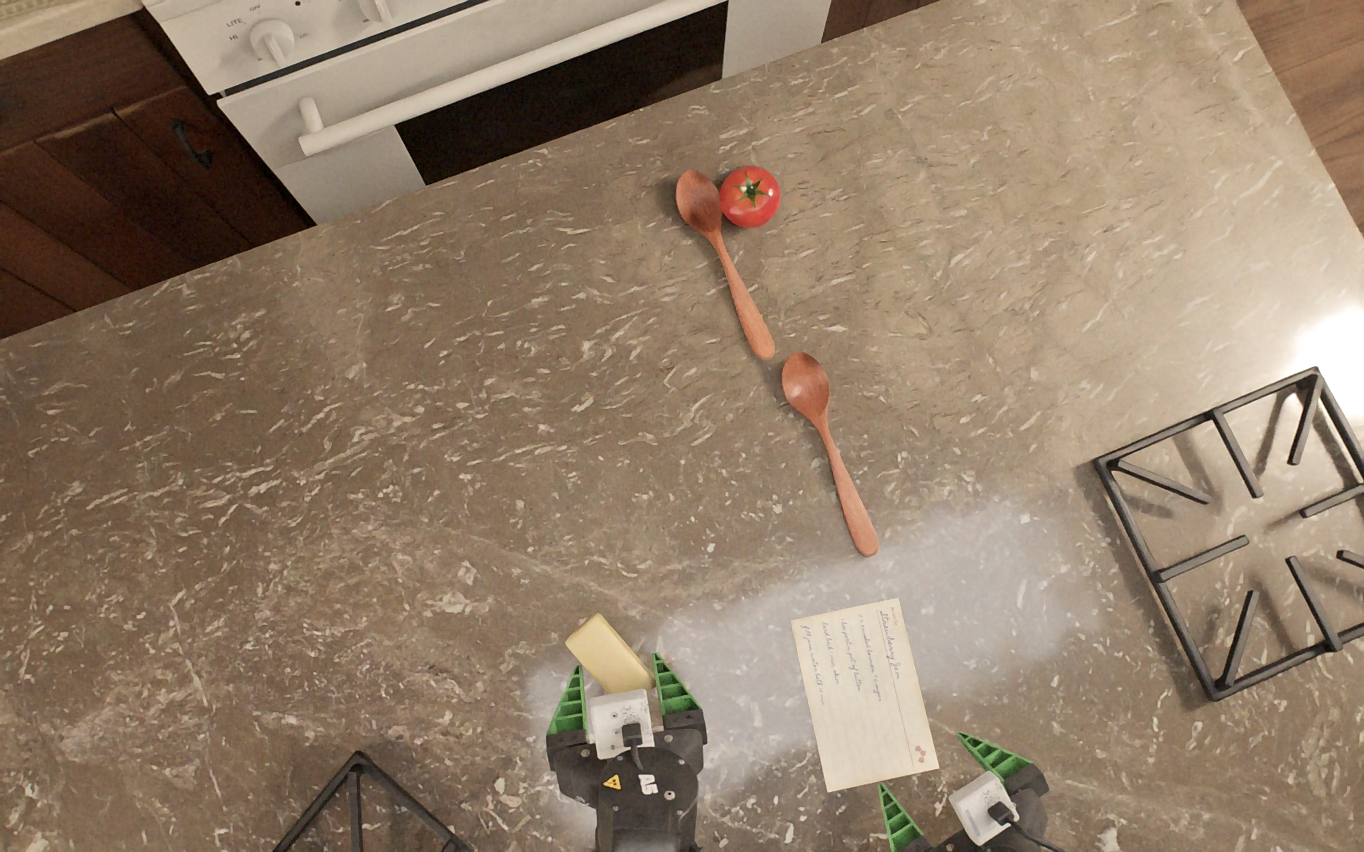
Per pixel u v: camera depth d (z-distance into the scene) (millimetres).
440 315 1119
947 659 1055
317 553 1070
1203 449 1098
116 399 1099
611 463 1090
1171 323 1123
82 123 1294
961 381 1110
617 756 691
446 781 1029
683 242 1136
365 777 1029
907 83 1174
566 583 1067
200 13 1130
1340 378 1113
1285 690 1052
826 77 1174
